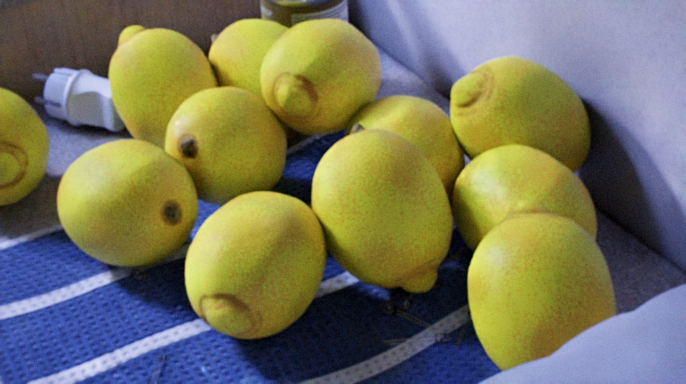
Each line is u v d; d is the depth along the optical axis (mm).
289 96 720
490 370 622
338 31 741
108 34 938
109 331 668
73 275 716
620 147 716
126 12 937
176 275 710
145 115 789
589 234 601
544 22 749
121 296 695
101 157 682
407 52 931
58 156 841
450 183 711
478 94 699
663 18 645
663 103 667
